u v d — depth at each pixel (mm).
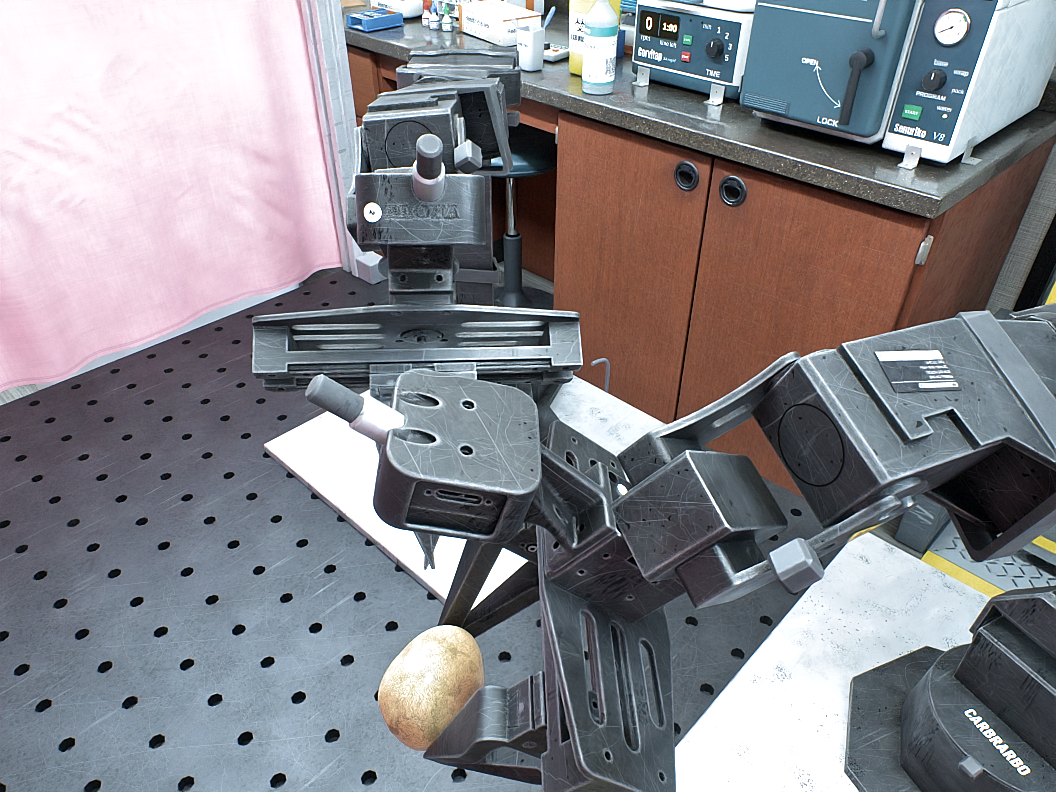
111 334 1119
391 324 362
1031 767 553
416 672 325
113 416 1015
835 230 1489
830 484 237
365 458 931
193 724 676
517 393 258
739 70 1663
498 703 276
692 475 240
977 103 1350
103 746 661
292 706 689
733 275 1699
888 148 1433
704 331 1824
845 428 228
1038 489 251
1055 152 1696
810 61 1414
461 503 231
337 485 893
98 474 927
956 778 573
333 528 858
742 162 1530
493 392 254
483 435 238
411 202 278
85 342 1099
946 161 1375
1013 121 1552
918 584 784
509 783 635
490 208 782
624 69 1938
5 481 917
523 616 766
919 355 248
